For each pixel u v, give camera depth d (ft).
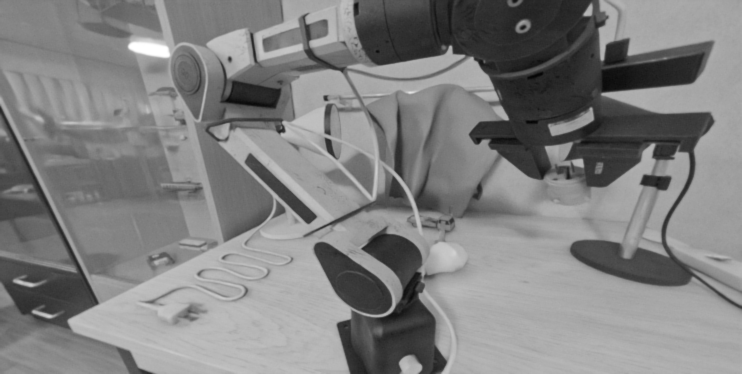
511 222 1.963
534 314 0.950
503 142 0.768
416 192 2.028
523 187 2.123
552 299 1.036
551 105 0.508
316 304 1.019
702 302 1.008
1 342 3.036
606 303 1.008
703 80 1.610
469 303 1.016
